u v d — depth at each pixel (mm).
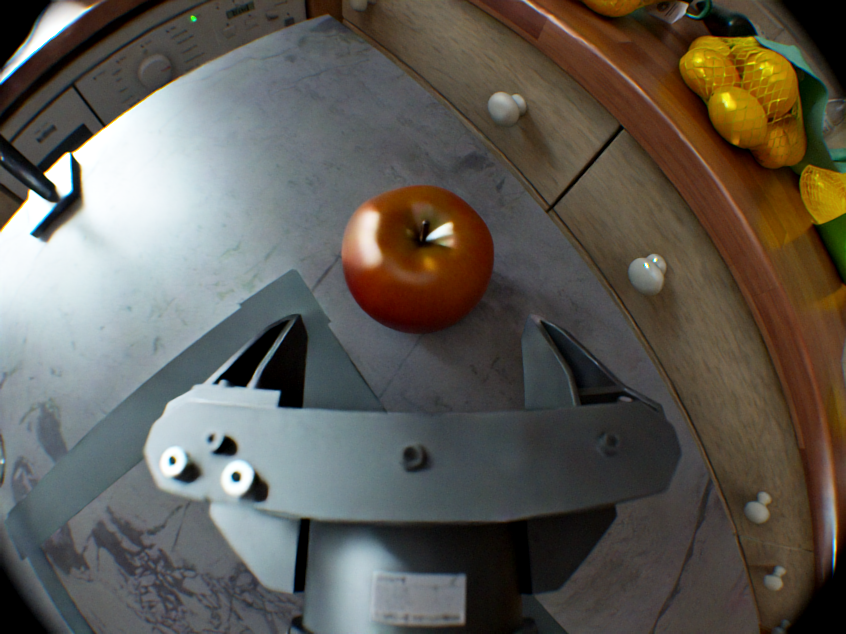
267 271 184
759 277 174
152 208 183
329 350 178
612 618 156
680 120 179
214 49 371
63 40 162
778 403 206
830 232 179
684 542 174
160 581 130
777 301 166
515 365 189
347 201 199
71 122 278
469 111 383
